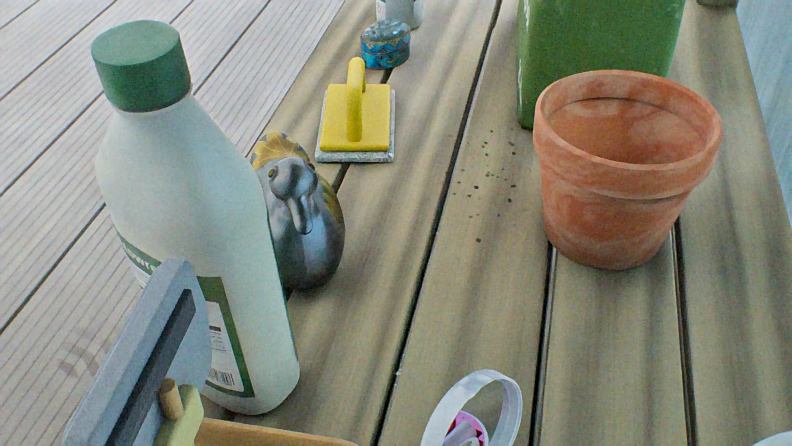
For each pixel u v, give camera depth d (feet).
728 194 2.050
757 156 2.181
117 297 2.899
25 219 3.248
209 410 1.531
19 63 4.266
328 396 1.556
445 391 1.564
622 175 1.576
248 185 1.187
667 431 1.491
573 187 1.678
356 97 2.105
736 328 1.691
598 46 2.067
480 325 1.699
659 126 1.862
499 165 2.153
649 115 1.869
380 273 1.826
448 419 1.219
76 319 2.815
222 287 1.243
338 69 2.567
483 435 1.343
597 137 1.933
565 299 1.759
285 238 1.690
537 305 1.745
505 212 1.996
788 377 1.589
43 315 2.831
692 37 2.730
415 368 1.609
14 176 3.477
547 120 1.827
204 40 4.470
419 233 1.935
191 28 4.586
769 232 1.933
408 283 1.800
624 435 1.484
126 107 1.079
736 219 1.972
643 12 1.995
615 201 1.644
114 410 0.904
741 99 2.413
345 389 1.569
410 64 2.591
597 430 1.493
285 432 1.407
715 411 1.526
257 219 1.222
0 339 2.744
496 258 1.864
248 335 1.342
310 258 1.706
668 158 1.859
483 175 2.118
